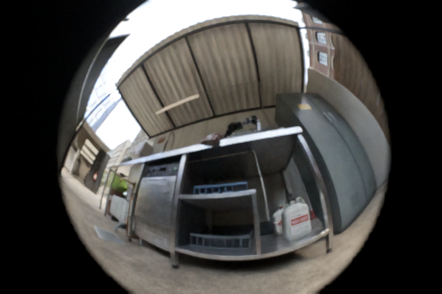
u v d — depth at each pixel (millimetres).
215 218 1061
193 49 1232
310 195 823
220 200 603
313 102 1055
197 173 1171
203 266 410
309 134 798
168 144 2131
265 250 349
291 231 399
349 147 527
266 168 1118
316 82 1093
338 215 328
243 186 1217
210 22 811
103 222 371
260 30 886
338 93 683
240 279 243
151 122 2378
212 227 998
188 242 609
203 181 1202
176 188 648
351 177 394
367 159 315
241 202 684
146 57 1035
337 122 748
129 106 1864
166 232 505
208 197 563
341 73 502
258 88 1810
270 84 1715
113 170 1285
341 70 463
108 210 784
